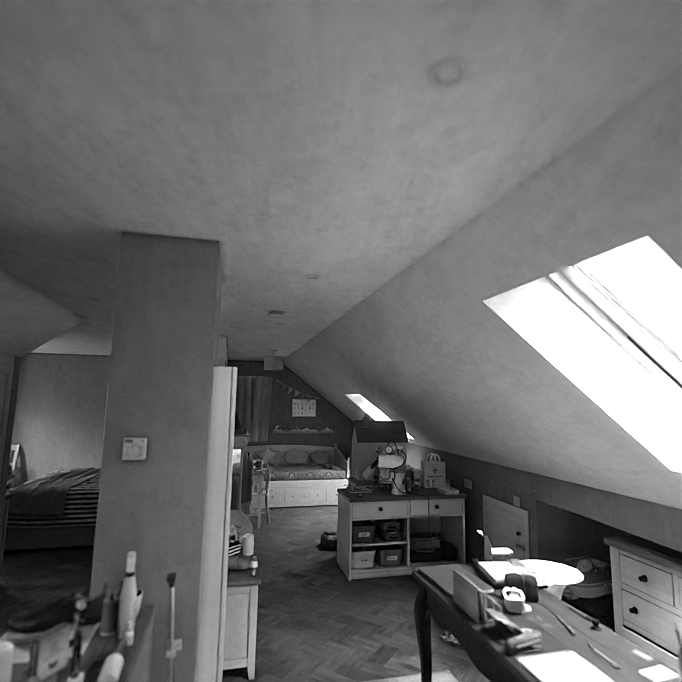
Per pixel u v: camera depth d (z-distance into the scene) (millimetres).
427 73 959
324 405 8323
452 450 5056
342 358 4898
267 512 6015
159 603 1757
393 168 1351
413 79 978
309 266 2353
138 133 1195
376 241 1969
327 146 1241
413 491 4646
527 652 1499
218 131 1180
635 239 1321
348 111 1089
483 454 4342
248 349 6295
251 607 2727
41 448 7141
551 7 795
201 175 1414
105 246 2095
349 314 3549
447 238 1911
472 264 1946
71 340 5626
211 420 1994
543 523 3744
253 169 1371
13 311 3039
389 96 1033
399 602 3739
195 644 1769
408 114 1097
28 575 4169
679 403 2335
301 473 7102
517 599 1780
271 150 1265
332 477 7216
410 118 1112
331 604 3681
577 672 1387
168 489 1816
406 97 1036
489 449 4072
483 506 4478
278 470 7222
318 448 8140
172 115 1116
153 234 1930
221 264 2344
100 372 7487
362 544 4248
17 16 833
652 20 818
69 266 2427
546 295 2222
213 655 1877
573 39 863
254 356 7299
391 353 3660
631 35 852
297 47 894
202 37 874
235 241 1999
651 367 2292
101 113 1113
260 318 3881
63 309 3527
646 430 2263
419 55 910
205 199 1583
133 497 1782
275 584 4061
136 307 1876
